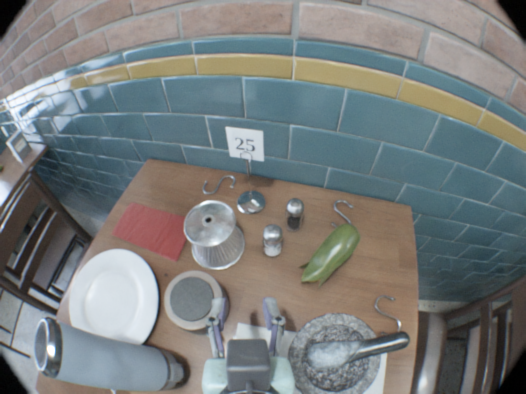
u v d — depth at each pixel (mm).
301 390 250
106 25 362
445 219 544
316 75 379
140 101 525
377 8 255
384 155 464
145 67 442
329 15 288
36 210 1522
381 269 441
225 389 98
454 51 246
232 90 449
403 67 312
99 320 366
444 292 903
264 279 445
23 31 339
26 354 691
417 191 506
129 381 212
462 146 369
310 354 291
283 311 403
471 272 709
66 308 379
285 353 351
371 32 287
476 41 210
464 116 322
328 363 272
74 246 1304
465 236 563
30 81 529
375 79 348
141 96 511
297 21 314
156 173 644
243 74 415
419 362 499
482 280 734
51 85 532
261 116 482
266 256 476
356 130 442
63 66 465
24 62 451
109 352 209
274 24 327
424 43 266
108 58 432
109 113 587
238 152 450
